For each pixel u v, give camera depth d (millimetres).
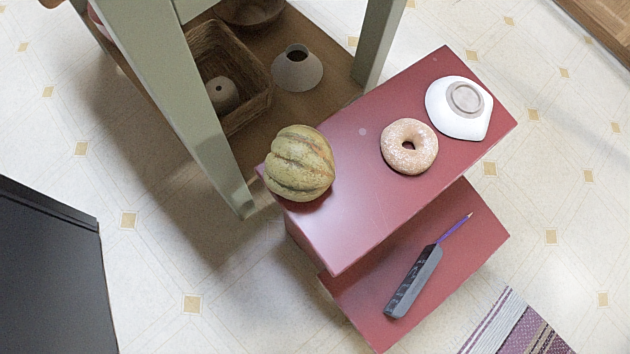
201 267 951
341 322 921
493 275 967
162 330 896
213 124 486
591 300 946
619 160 1100
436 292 710
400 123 511
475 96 529
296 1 1229
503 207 1029
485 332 914
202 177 1025
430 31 1213
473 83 542
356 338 910
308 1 1231
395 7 613
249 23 917
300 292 941
